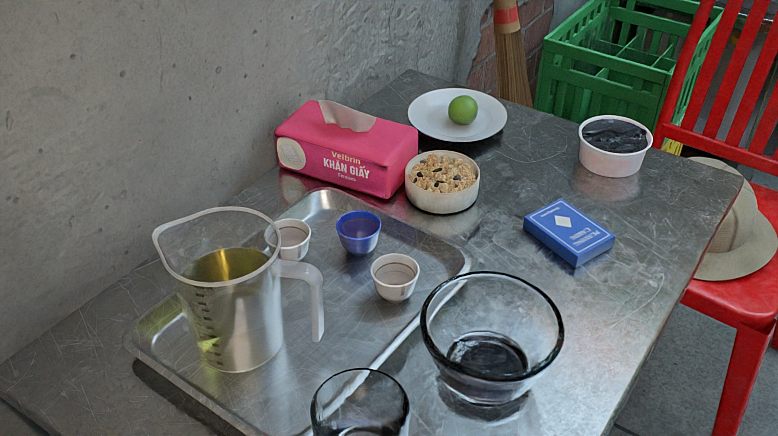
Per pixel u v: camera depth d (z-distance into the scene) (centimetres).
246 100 102.5
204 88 95.0
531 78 192.1
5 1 69.7
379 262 84.9
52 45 75.2
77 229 86.3
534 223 93.4
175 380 74.0
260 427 72.3
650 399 160.2
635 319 83.6
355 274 88.5
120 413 74.1
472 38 154.6
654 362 167.9
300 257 88.3
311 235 94.0
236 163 105.7
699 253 92.0
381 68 129.0
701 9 145.6
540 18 182.1
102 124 83.8
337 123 102.1
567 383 76.8
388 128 101.6
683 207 98.9
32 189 79.4
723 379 164.4
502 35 144.0
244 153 106.3
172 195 97.2
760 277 132.2
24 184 78.4
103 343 81.0
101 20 78.9
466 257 87.7
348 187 101.5
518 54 146.9
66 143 80.8
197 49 91.6
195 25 89.9
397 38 129.7
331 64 116.2
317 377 76.9
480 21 154.9
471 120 111.5
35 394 75.9
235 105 101.0
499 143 110.6
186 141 95.8
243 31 97.2
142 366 78.5
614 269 89.8
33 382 77.1
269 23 100.8
